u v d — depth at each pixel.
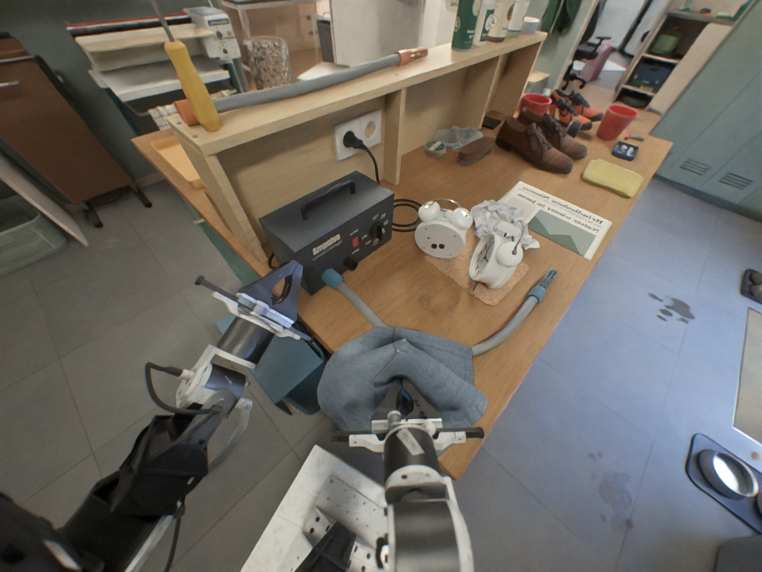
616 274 1.846
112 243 1.818
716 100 2.039
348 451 1.164
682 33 3.333
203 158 0.411
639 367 1.450
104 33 1.532
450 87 0.891
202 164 0.440
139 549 0.270
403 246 0.661
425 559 0.178
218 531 0.995
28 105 1.476
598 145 1.029
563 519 1.058
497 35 0.808
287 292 0.388
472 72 0.891
